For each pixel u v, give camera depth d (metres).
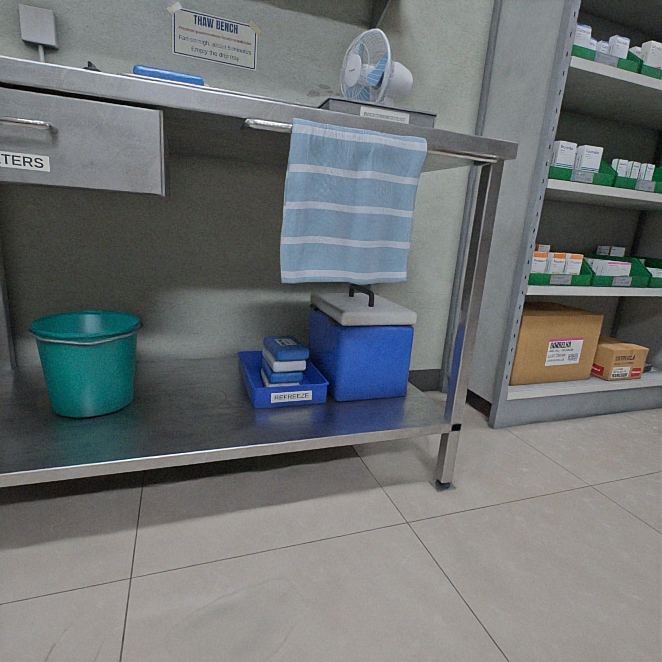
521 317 1.493
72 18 1.106
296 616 0.749
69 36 1.114
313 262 0.764
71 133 0.653
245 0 1.225
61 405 0.963
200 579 0.809
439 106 1.506
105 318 1.110
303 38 1.302
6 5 1.057
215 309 1.426
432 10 1.411
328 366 1.205
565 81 1.240
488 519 1.038
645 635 0.762
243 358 1.344
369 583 0.828
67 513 0.954
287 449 0.945
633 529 1.040
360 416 1.088
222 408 1.075
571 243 1.862
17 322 1.242
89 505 0.984
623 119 1.730
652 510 1.120
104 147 0.672
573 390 1.597
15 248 1.194
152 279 1.336
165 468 1.145
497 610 0.790
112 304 1.315
